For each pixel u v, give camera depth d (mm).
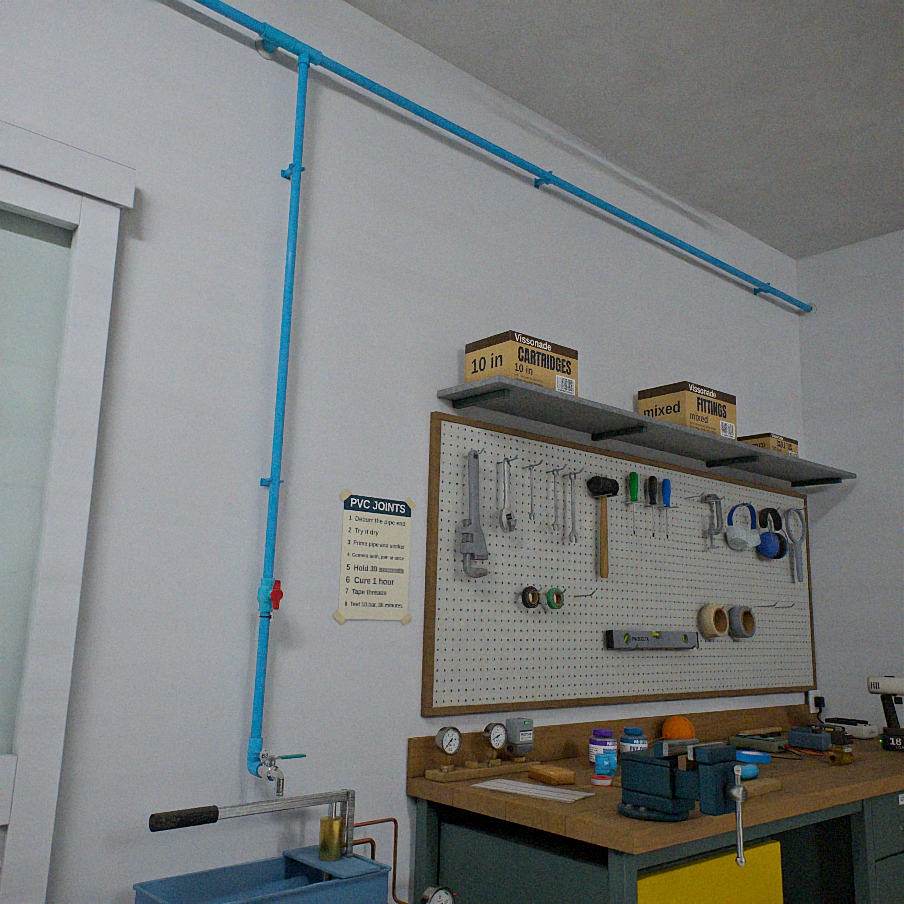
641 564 2876
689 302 3303
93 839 1677
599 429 2744
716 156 3068
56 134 1793
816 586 3641
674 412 2845
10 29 1760
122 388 1817
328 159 2246
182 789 1800
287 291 2048
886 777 2394
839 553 3591
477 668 2344
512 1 2329
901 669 3358
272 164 2131
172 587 1836
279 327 2087
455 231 2521
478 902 2025
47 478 1667
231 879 1770
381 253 2326
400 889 2124
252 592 1956
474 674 2334
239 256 2039
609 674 2701
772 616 3380
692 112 2809
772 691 3305
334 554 2112
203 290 1967
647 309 3114
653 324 3128
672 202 3307
